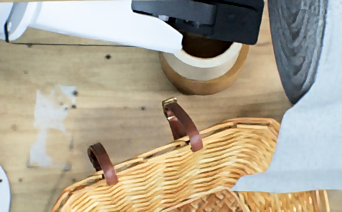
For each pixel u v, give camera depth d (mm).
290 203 1009
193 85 1116
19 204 1105
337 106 634
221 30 636
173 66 1096
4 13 543
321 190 952
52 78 1147
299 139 660
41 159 1120
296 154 681
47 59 1153
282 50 713
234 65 1110
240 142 1007
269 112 1146
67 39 1161
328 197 1121
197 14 576
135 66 1155
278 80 1158
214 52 1164
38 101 1139
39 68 1150
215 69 1070
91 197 983
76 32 554
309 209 972
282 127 654
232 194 1114
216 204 1111
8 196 1096
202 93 1141
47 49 1157
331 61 580
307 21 614
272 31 749
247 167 1056
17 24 556
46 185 1112
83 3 547
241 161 1046
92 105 1140
